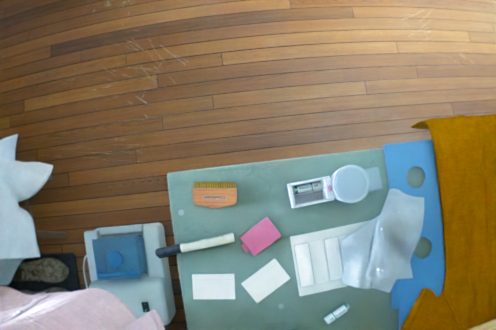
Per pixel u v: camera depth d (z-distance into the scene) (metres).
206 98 1.521
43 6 1.549
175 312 1.446
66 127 1.501
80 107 1.509
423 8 1.580
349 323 0.675
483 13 1.590
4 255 1.011
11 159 1.221
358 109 1.529
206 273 0.679
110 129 1.503
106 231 1.321
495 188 0.690
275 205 0.692
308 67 1.540
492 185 0.691
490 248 0.675
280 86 1.531
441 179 0.688
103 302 0.632
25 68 1.521
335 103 1.529
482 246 0.679
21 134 1.495
